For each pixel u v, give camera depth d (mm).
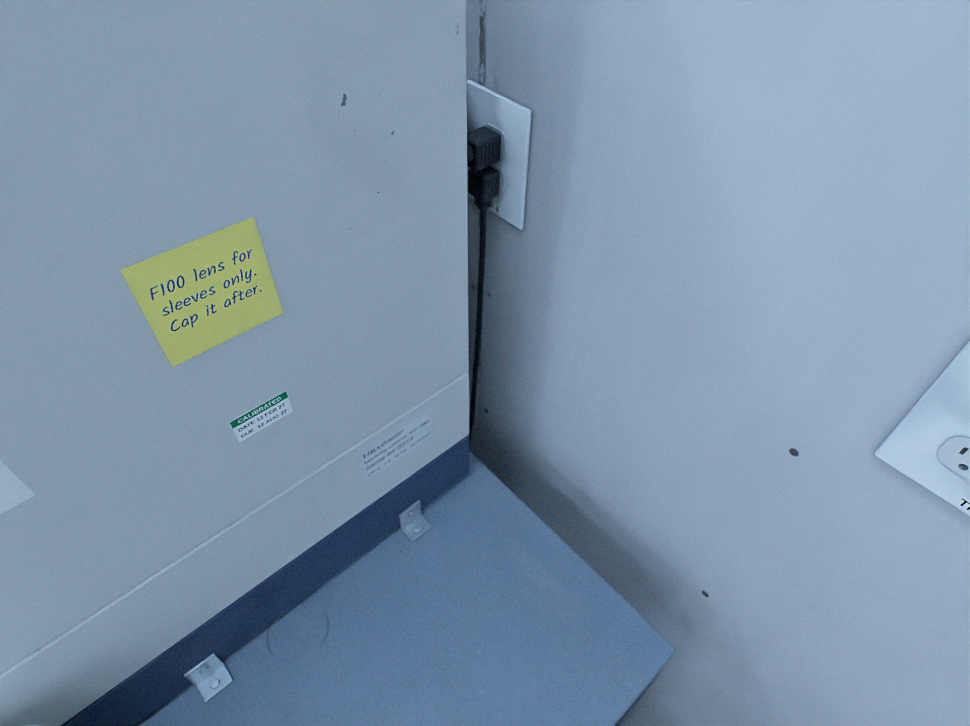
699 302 513
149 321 344
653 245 521
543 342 722
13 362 307
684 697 902
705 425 581
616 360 635
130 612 472
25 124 256
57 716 482
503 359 815
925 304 378
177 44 278
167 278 337
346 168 379
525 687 601
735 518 615
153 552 452
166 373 372
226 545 507
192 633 545
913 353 399
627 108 473
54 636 431
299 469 517
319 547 611
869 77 342
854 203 381
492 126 590
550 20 487
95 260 306
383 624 639
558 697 595
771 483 553
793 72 370
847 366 439
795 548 571
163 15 268
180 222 325
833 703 642
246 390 425
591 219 561
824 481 506
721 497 615
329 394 489
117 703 526
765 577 625
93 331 326
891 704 576
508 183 617
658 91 445
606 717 584
